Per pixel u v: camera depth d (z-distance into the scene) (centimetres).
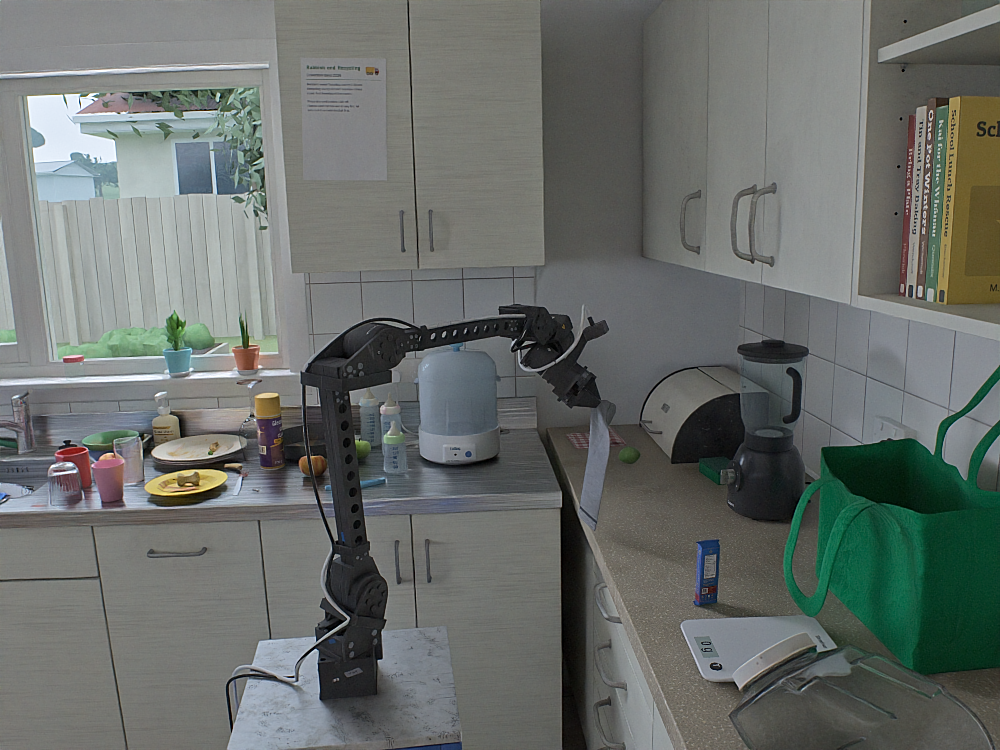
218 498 191.9
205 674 195.7
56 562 187.5
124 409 240.3
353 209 202.1
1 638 190.5
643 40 227.2
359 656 123.7
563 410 250.2
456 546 193.2
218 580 191.0
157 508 185.3
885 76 105.1
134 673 194.5
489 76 197.8
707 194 175.8
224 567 190.5
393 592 194.5
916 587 110.0
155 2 219.1
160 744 198.8
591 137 234.4
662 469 206.2
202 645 194.1
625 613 133.7
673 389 232.2
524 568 195.4
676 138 198.3
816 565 142.4
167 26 220.6
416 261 205.7
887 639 118.5
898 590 117.5
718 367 242.7
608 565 151.0
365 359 118.4
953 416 128.0
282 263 235.8
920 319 95.5
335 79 195.4
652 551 156.7
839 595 134.0
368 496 191.4
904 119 106.4
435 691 125.3
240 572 191.0
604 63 230.4
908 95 105.8
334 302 238.2
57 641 191.5
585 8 227.1
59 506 187.8
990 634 110.5
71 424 239.1
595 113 233.1
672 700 108.2
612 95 232.4
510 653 199.8
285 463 218.5
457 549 193.3
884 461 139.7
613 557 154.4
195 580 190.6
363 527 124.9
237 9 221.0
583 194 237.5
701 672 111.7
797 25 125.9
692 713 105.2
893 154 107.3
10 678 192.7
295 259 203.6
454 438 210.3
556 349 159.7
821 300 190.5
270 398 209.5
